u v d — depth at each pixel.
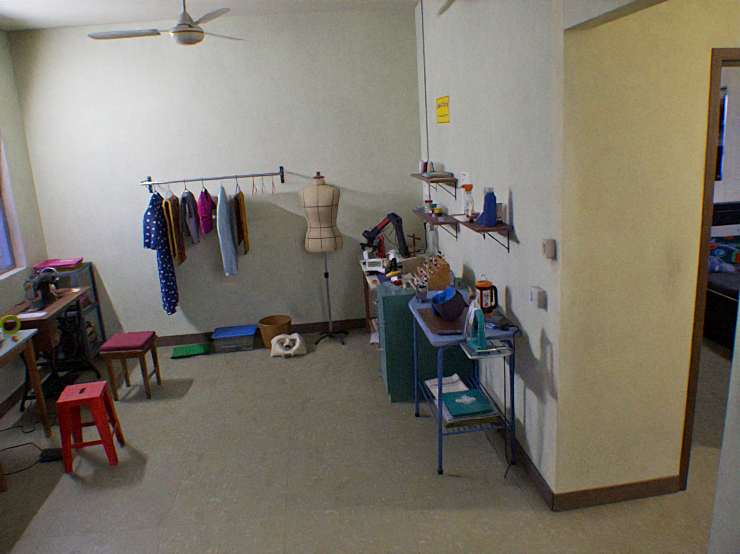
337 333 5.326
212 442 3.606
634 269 2.504
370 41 4.984
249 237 5.265
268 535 2.714
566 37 2.233
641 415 2.690
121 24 4.713
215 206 5.146
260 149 5.092
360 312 5.561
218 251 5.262
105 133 4.903
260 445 3.541
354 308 5.545
